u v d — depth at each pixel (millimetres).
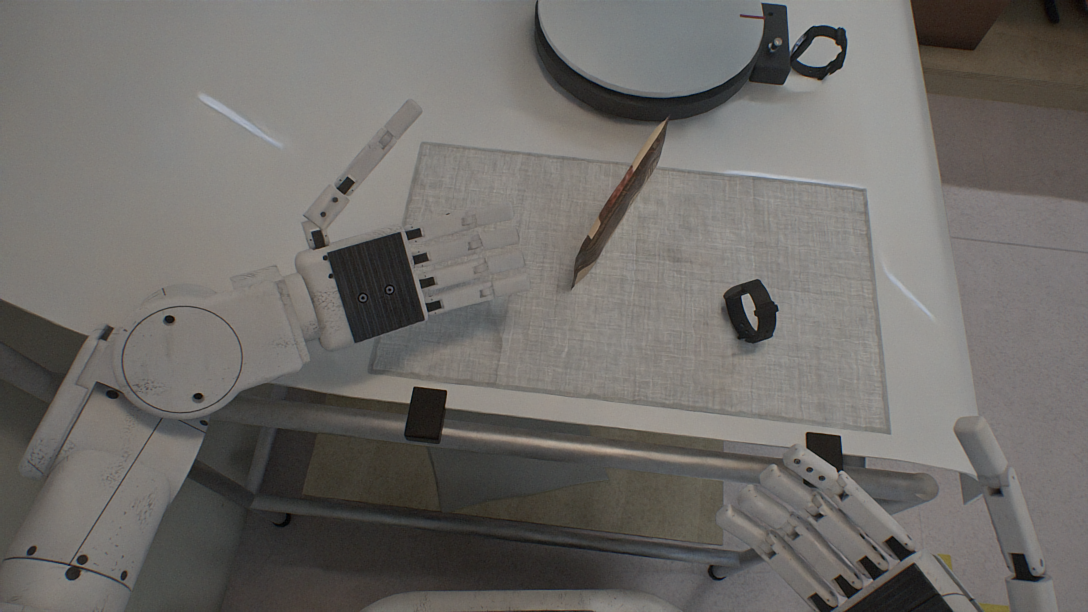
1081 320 1521
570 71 741
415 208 704
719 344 649
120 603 440
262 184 678
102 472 456
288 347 486
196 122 659
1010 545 352
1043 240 1608
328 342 540
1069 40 1722
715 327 656
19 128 530
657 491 1138
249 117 691
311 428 632
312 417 630
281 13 748
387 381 627
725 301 657
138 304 584
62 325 542
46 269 536
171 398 460
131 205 601
